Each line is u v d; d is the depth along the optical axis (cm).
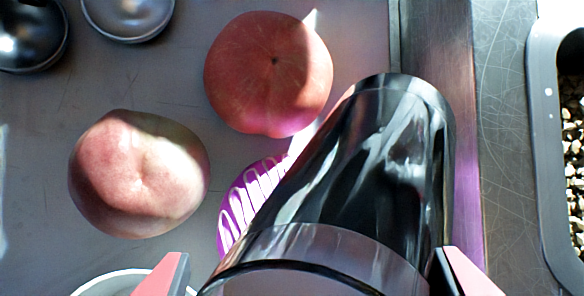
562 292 29.4
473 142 30.7
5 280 35.8
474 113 30.7
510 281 29.1
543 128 30.5
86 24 39.4
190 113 39.2
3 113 37.6
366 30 42.0
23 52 38.1
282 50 33.1
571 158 34.8
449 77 34.2
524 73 31.3
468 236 31.0
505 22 31.7
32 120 37.8
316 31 41.5
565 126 34.2
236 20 34.3
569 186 34.3
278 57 33.3
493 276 29.0
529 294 29.1
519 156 30.4
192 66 39.8
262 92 32.7
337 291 14.0
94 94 38.6
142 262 37.1
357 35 41.9
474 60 31.1
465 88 31.9
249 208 35.2
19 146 37.4
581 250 33.2
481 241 29.5
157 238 37.5
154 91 39.2
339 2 42.2
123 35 38.4
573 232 33.5
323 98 34.5
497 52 31.3
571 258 29.4
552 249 29.4
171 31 40.1
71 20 39.3
